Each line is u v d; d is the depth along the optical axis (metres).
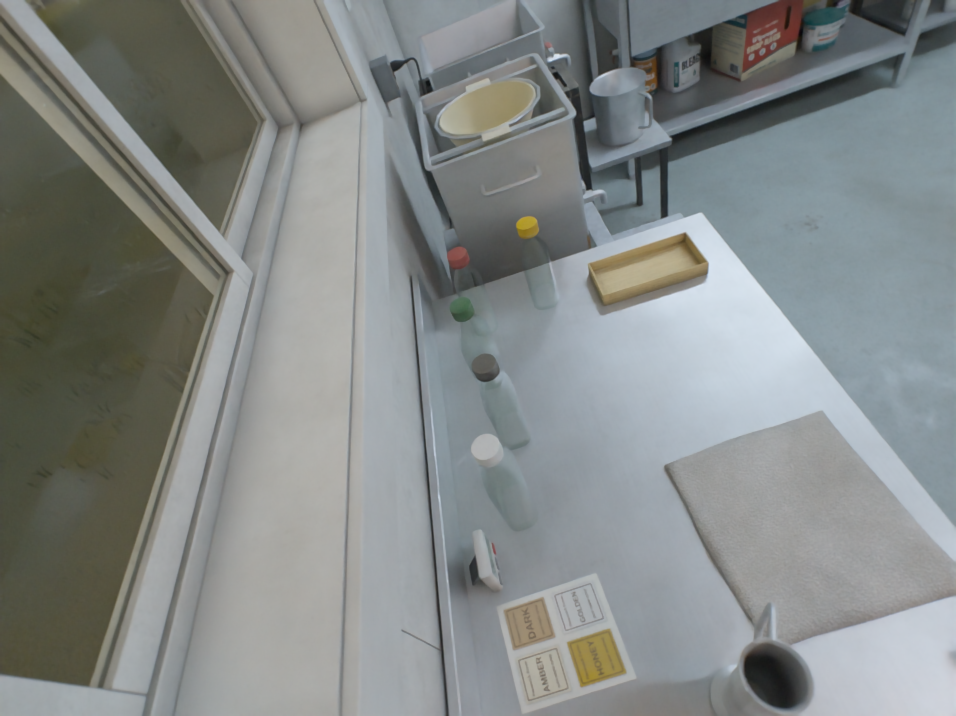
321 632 0.417
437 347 1.065
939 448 1.426
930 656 0.544
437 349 1.054
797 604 0.602
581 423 0.849
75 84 0.525
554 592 0.698
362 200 0.862
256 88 1.070
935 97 2.304
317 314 0.692
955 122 2.172
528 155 1.025
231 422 0.598
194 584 0.474
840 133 2.349
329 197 0.897
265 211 0.891
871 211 2.015
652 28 2.079
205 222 0.681
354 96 1.139
